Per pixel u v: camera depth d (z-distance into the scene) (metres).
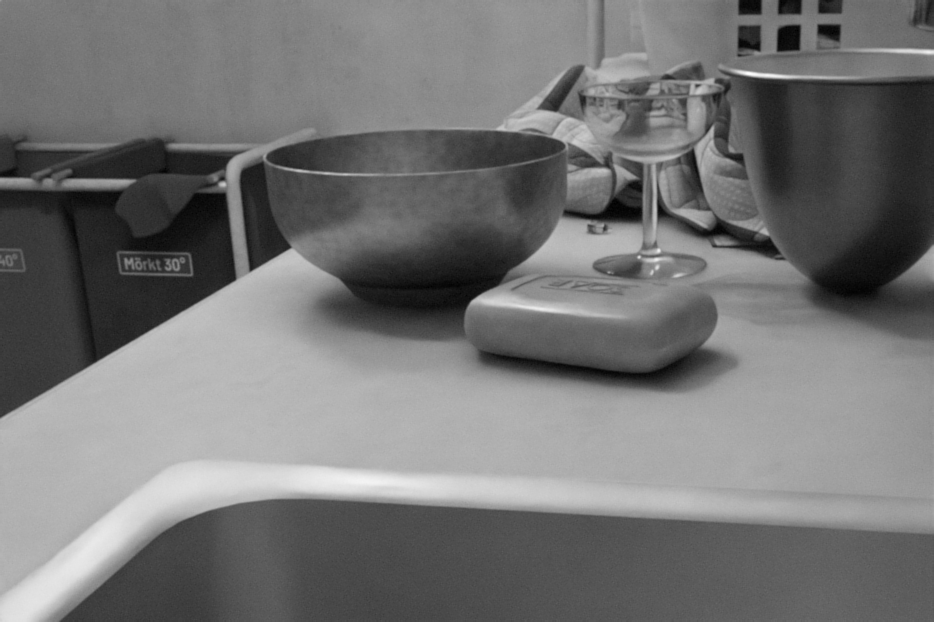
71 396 0.560
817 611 0.444
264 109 2.566
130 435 0.516
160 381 0.575
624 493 0.450
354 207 0.620
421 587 0.470
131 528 0.435
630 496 0.448
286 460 0.489
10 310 2.417
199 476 0.473
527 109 0.938
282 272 0.743
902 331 0.613
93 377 0.583
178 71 2.568
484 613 0.469
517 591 0.463
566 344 0.561
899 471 0.464
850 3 1.238
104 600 0.411
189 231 2.286
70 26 2.574
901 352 0.585
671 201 0.822
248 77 2.547
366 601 0.476
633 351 0.548
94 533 0.432
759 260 0.740
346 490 0.463
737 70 0.615
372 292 0.669
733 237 0.784
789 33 1.341
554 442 0.498
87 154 2.413
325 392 0.556
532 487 0.457
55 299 2.391
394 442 0.502
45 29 2.586
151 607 0.438
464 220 0.624
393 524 0.462
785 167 0.621
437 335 0.626
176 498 0.456
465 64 2.459
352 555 0.470
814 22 1.252
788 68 0.684
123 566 0.421
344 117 2.542
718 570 0.445
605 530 0.447
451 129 0.734
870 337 0.606
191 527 0.454
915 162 0.605
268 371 0.584
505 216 0.632
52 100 2.641
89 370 0.592
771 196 0.638
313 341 0.623
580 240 0.795
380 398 0.548
